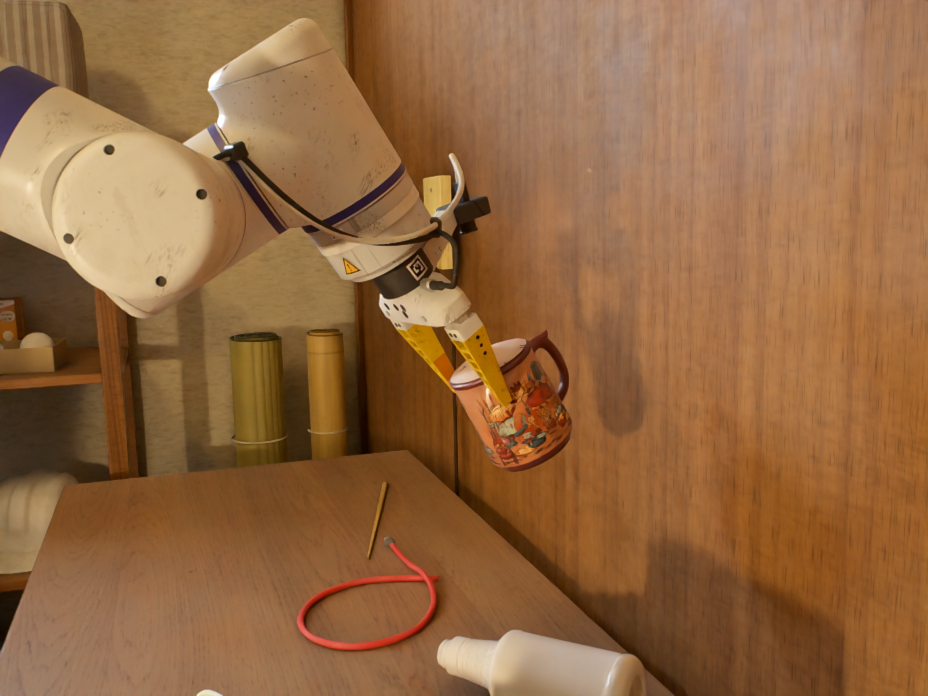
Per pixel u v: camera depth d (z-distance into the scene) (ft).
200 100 6.807
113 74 6.589
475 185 4.536
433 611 3.313
